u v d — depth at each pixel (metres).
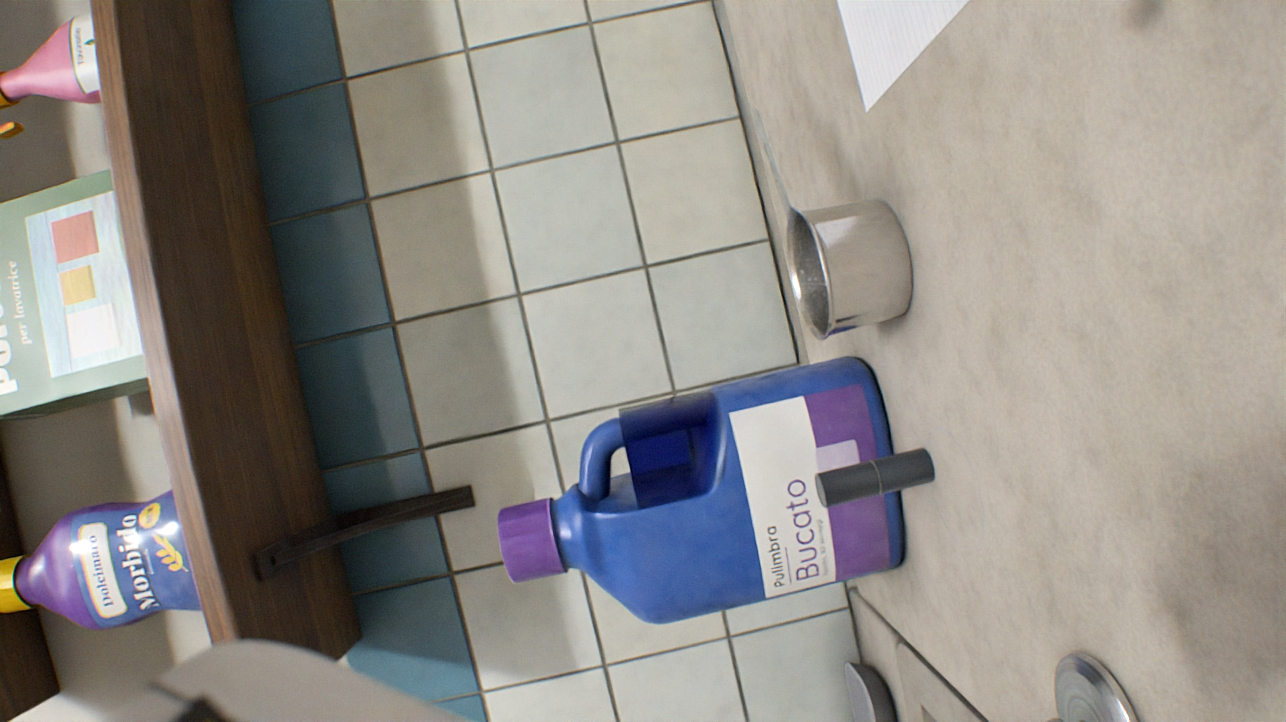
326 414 0.753
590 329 0.760
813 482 0.521
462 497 0.744
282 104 0.752
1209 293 0.202
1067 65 0.242
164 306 0.535
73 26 0.609
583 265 0.760
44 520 0.749
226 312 0.626
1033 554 0.347
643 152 0.761
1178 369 0.222
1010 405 0.341
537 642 0.759
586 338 0.760
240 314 0.651
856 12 0.409
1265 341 0.184
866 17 0.398
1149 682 0.267
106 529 0.607
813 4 0.475
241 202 0.695
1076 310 0.272
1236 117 0.177
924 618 0.534
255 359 0.662
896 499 0.529
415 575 0.756
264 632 0.571
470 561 0.757
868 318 0.438
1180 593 0.241
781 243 0.770
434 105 0.756
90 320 0.589
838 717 0.767
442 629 0.756
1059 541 0.320
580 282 0.762
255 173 0.738
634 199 0.761
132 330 0.590
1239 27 0.167
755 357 0.764
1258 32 0.162
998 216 0.314
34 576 0.606
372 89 0.754
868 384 0.524
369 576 0.754
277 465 0.660
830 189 0.536
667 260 0.765
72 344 0.589
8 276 0.587
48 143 0.749
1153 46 0.200
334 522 0.743
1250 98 0.170
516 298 0.758
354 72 0.754
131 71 0.540
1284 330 0.177
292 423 0.709
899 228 0.421
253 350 0.662
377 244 0.757
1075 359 0.280
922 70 0.350
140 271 0.532
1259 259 0.180
